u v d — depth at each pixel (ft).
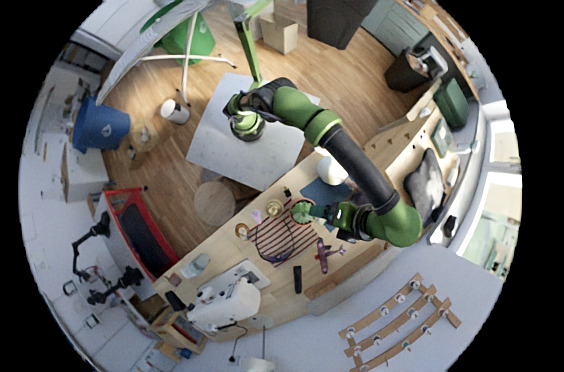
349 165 0.634
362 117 4.011
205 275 2.211
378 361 0.603
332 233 1.991
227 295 1.554
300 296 2.123
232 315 1.468
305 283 2.092
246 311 1.469
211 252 2.153
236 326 2.306
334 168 1.595
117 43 2.094
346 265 1.973
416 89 3.575
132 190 3.972
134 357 1.420
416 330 0.586
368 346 0.902
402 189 1.595
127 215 3.830
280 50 3.814
